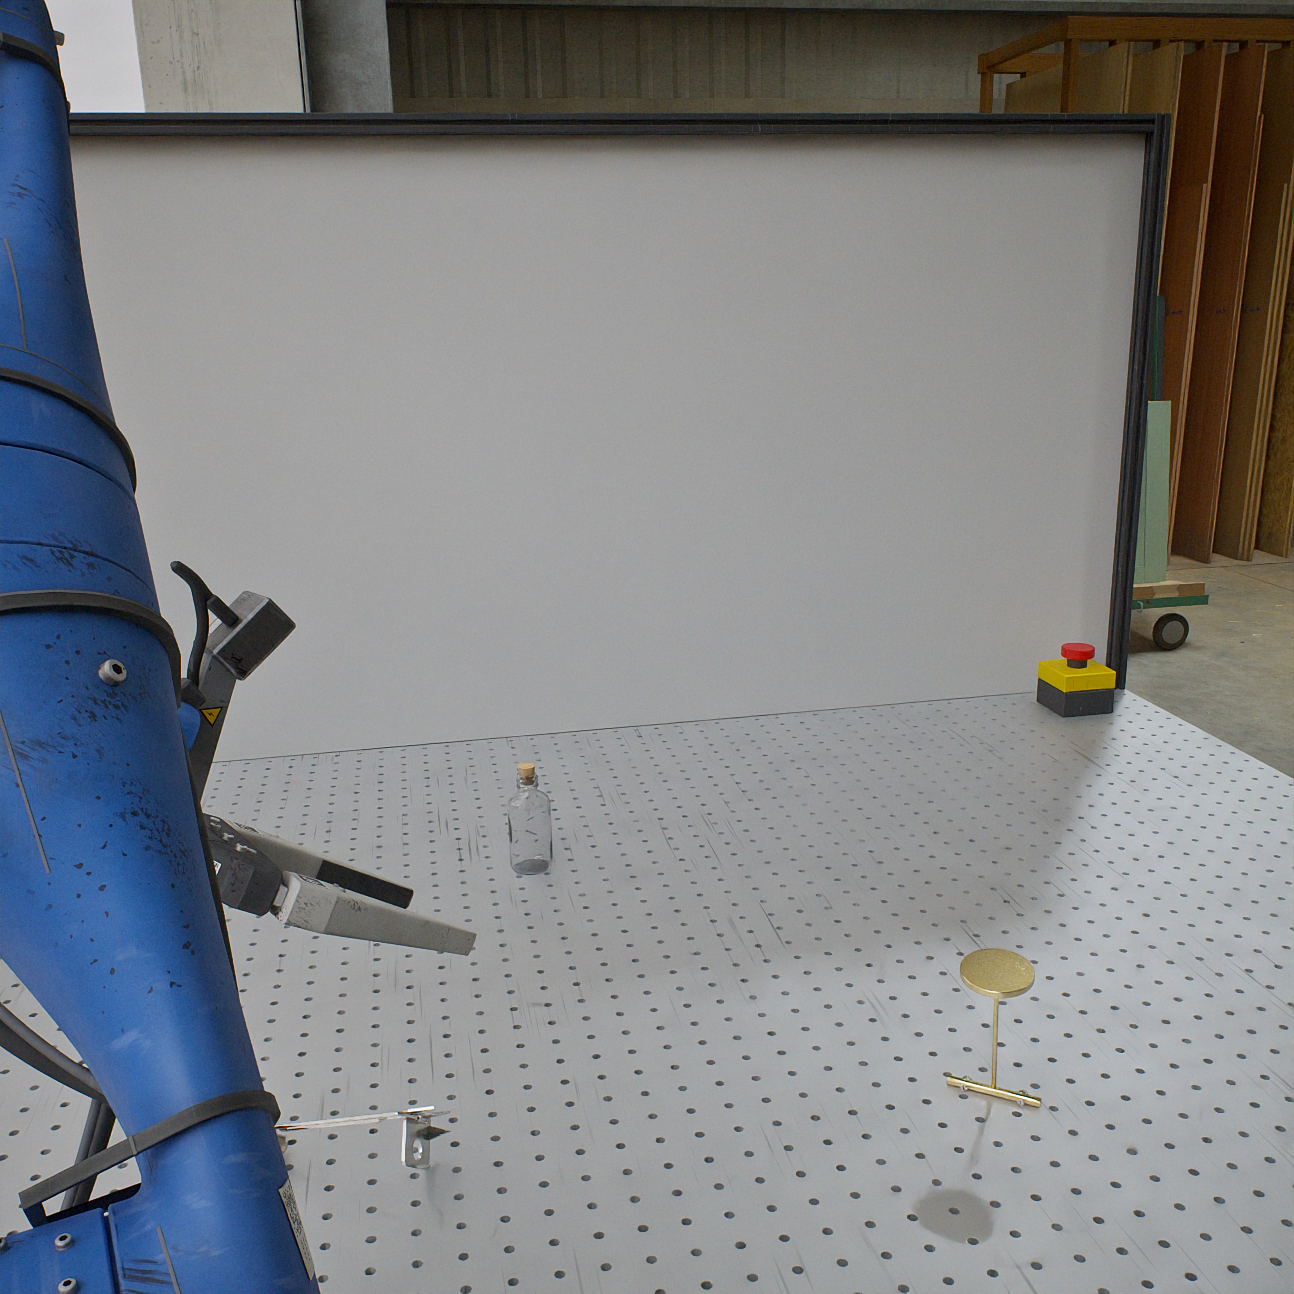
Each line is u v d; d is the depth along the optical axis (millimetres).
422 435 1432
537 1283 691
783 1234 722
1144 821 1260
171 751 320
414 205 1367
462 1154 796
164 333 1353
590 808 1326
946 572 1597
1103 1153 782
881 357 1509
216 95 1652
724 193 1425
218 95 1653
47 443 331
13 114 397
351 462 1425
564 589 1510
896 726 1549
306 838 1269
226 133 1298
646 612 1536
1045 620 1641
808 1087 854
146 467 1385
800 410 1507
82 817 287
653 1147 798
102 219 1314
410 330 1400
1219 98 5939
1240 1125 805
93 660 308
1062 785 1355
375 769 1450
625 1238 722
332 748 1507
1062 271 1524
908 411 1533
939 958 1014
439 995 978
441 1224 736
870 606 1590
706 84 6952
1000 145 1470
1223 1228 718
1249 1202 738
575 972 1006
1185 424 6668
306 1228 736
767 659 1582
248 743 1486
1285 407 6578
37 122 397
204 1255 252
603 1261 705
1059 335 1544
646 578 1525
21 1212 754
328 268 1367
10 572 305
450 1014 951
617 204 1407
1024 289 1520
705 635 1558
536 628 1515
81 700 300
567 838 1254
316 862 785
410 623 1485
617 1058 892
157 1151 267
